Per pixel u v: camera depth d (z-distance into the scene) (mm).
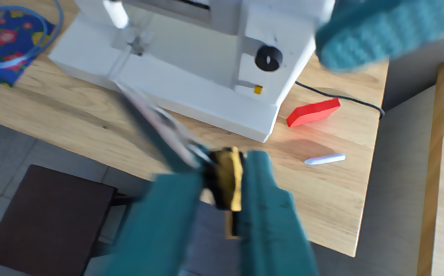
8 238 696
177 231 58
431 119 601
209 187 88
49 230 706
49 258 684
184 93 453
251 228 63
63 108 516
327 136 515
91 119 510
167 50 480
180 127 56
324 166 495
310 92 546
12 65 543
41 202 729
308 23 249
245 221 72
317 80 556
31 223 710
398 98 809
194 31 497
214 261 1117
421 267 464
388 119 788
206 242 1141
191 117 503
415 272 494
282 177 486
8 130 1276
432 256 450
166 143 52
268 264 52
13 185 1191
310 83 553
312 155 502
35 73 539
